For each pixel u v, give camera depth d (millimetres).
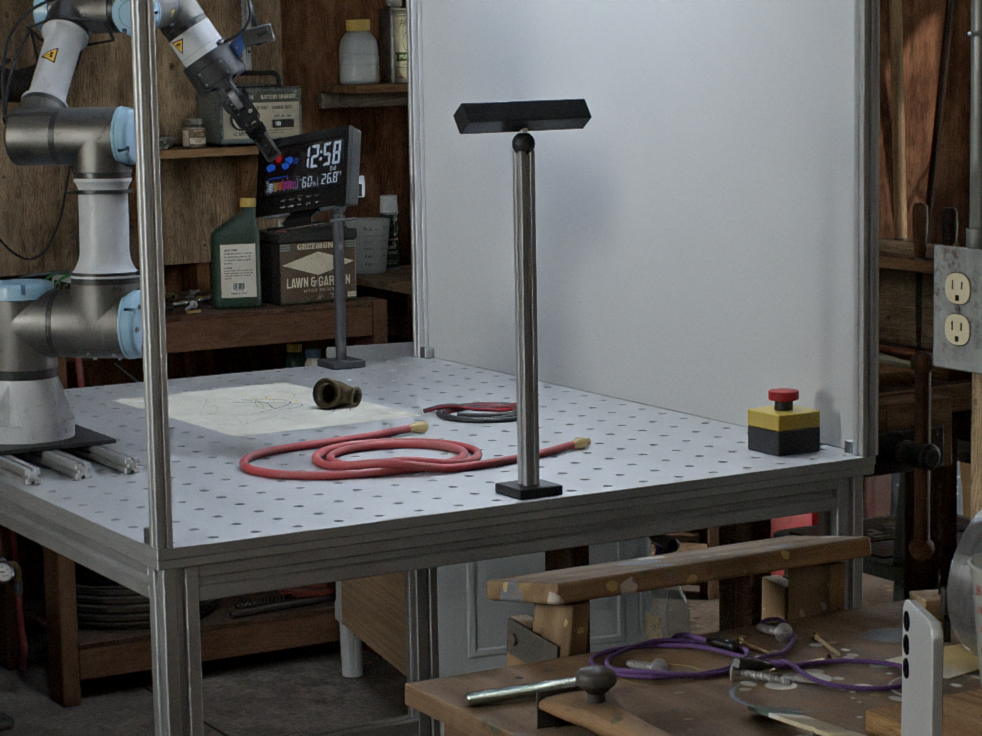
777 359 3320
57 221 5490
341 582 5286
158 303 2636
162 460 2662
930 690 1574
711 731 1915
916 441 3409
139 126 2606
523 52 3819
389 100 5861
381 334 5395
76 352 3200
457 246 4052
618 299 3646
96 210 3168
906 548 4021
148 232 2620
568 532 2956
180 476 3099
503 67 3875
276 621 5347
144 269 2628
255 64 5687
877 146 3103
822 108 3189
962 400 3603
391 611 4938
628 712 1879
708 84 3403
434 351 4151
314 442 3281
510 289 3916
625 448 3244
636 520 3005
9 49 5391
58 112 3178
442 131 4062
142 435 3415
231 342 5218
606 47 3616
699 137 3432
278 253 5290
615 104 3609
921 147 6823
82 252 3186
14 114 3188
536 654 2193
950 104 6858
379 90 5644
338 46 5899
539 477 2940
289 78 5845
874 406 3149
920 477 3411
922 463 3395
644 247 3575
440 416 3509
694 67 3428
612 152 3626
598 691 1892
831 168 3184
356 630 5196
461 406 3565
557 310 3798
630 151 3585
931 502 3956
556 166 3764
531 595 2158
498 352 3965
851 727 1918
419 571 4168
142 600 5219
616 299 3651
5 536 5385
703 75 3411
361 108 5948
